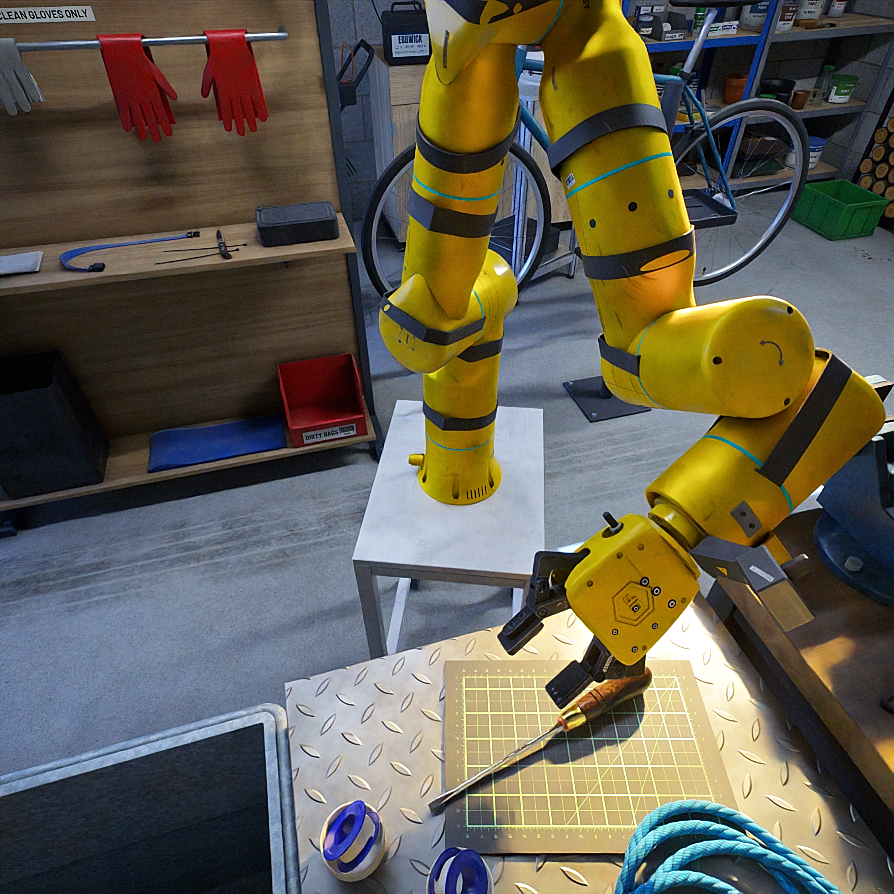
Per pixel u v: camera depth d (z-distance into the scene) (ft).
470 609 5.536
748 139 12.454
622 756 1.930
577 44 1.779
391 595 5.655
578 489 6.650
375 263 6.735
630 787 1.864
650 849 1.704
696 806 1.796
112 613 5.546
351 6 9.996
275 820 1.961
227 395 6.746
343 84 8.919
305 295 6.224
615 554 1.653
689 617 2.311
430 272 2.435
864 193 11.459
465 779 1.883
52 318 5.688
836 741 2.011
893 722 1.856
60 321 5.726
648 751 1.941
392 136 9.734
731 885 1.691
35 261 4.923
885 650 2.031
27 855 2.353
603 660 1.742
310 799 1.856
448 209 2.216
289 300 6.212
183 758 2.206
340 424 6.516
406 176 10.141
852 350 8.624
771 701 2.070
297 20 4.730
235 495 6.630
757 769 1.911
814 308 9.507
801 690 2.051
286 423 6.874
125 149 4.972
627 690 2.005
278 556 6.005
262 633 5.376
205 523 6.335
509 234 9.724
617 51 1.731
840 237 11.318
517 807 1.825
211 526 6.303
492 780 1.881
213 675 5.091
